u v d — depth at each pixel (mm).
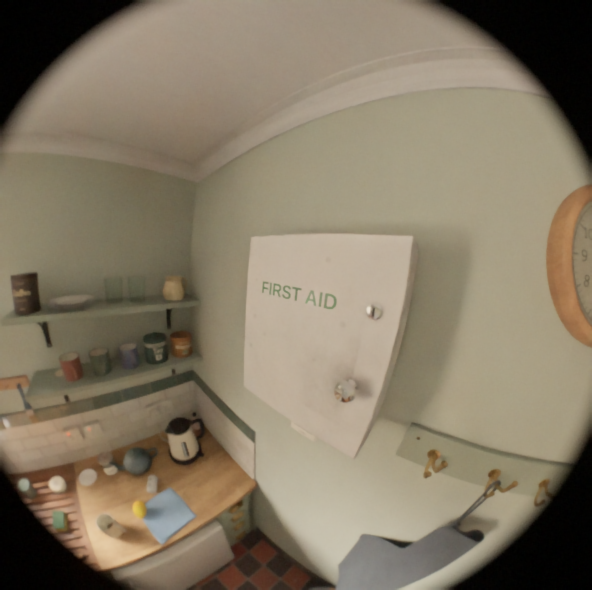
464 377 243
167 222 770
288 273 316
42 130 221
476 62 106
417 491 276
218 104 381
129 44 125
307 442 485
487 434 203
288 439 537
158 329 832
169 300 730
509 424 178
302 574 558
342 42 182
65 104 190
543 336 153
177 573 297
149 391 815
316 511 481
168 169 697
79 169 424
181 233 835
